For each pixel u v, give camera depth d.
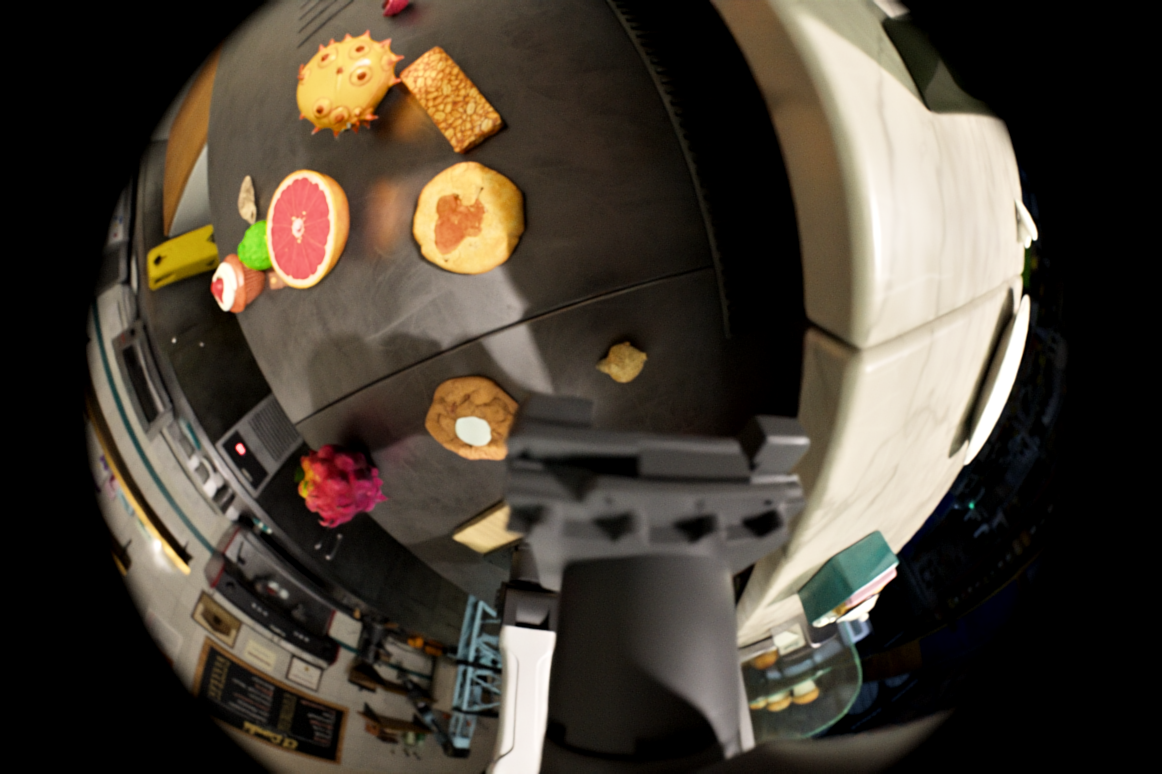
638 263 0.220
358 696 0.700
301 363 0.259
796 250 0.200
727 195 0.179
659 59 0.119
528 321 0.245
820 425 0.097
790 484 0.063
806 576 0.171
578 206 0.197
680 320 0.244
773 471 0.078
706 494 0.054
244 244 0.125
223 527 0.542
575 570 0.072
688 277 0.224
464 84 0.126
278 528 0.665
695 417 0.296
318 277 0.167
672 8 0.082
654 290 0.231
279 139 0.111
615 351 0.238
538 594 0.298
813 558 0.146
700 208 0.191
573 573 0.071
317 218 0.139
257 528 0.594
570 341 0.254
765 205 0.183
